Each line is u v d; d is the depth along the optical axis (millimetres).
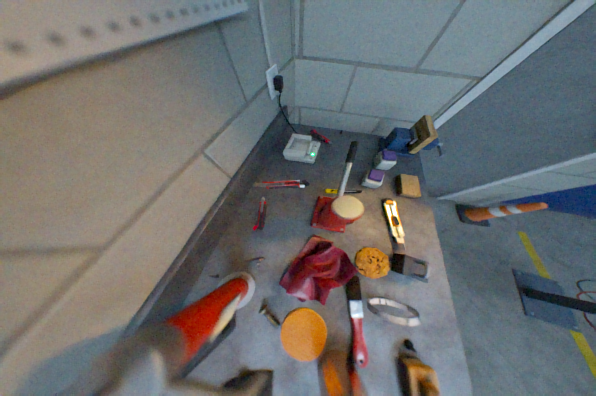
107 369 111
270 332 289
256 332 288
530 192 1112
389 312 315
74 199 136
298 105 746
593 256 1241
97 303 177
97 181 147
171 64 179
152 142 184
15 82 97
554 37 400
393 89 596
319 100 699
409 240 402
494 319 980
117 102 145
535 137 685
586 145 678
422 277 298
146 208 202
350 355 277
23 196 112
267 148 507
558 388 825
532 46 415
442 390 259
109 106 140
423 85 564
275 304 313
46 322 142
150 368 112
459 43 442
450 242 1251
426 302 327
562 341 935
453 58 476
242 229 397
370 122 767
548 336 945
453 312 320
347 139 627
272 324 296
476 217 1320
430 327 304
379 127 787
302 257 365
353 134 648
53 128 115
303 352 273
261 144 451
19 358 132
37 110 107
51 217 127
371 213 441
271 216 422
